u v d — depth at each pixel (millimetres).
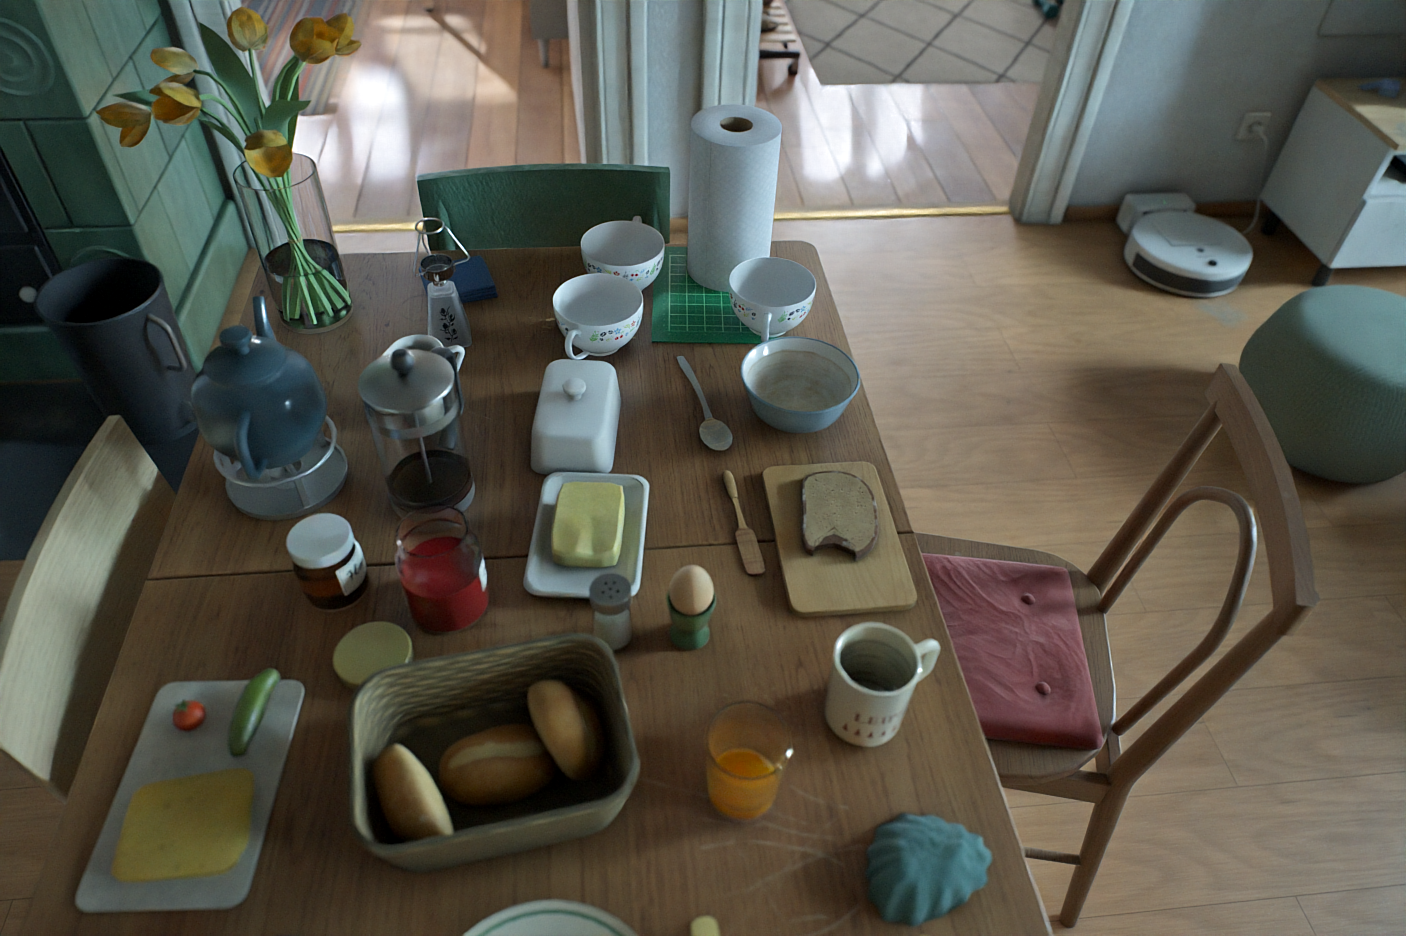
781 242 1568
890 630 928
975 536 2147
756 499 1172
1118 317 2738
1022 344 2636
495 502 1154
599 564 1074
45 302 2064
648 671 999
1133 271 2903
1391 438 2130
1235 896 1614
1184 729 1158
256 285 1437
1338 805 1733
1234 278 2782
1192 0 2644
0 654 893
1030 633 1378
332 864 851
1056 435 2386
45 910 816
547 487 1156
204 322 2461
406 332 1372
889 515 1148
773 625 1044
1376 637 1994
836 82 3731
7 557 2011
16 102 1939
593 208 1557
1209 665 1931
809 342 1281
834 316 1434
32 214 2109
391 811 822
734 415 1275
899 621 1054
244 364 1019
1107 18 2635
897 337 2638
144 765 904
